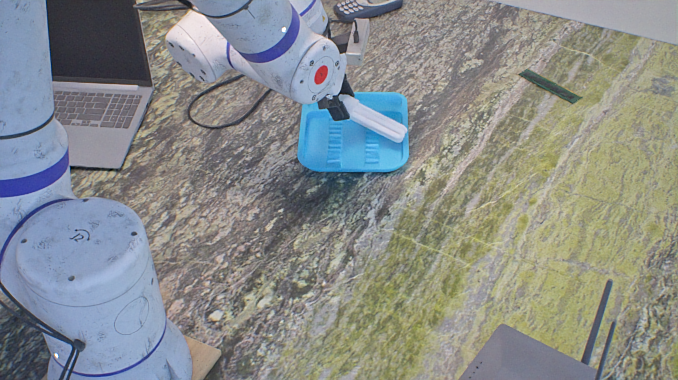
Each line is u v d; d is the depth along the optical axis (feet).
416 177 5.318
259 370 4.356
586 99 5.816
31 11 3.453
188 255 4.908
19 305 3.580
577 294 4.652
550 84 5.918
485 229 5.001
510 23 6.465
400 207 5.140
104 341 3.723
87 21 5.622
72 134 5.602
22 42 3.475
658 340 4.430
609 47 6.228
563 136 5.557
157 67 6.170
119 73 5.871
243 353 4.430
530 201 5.152
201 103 5.871
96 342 3.715
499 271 4.778
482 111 5.750
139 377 3.962
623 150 5.451
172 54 4.591
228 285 4.748
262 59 4.075
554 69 6.057
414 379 4.299
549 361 4.159
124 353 3.819
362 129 5.626
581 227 4.996
